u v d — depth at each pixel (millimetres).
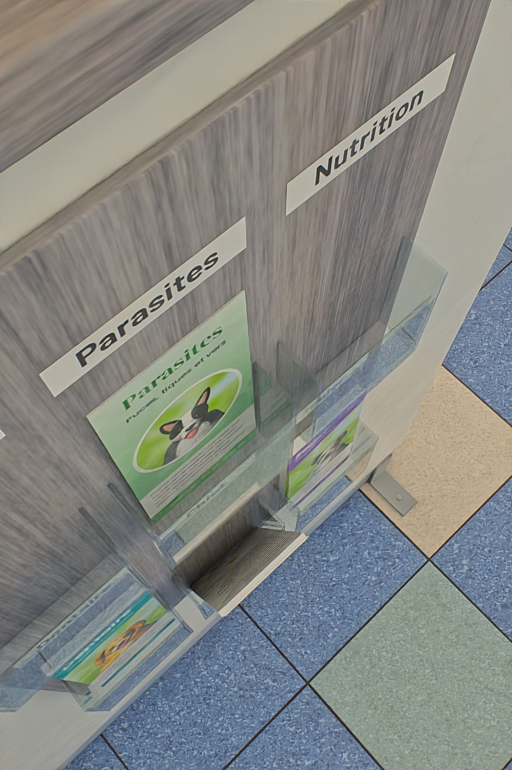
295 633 1348
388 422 1098
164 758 1274
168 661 1228
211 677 1321
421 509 1432
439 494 1443
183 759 1273
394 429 1193
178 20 215
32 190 239
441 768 1266
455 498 1440
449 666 1326
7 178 228
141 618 717
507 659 1330
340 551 1403
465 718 1294
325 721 1293
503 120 513
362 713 1298
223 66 263
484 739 1282
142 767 1269
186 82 255
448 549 1403
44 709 806
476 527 1419
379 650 1336
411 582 1381
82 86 207
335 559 1397
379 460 1334
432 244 604
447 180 519
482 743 1280
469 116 463
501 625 1351
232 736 1286
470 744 1279
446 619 1356
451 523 1422
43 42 189
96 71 207
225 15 227
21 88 193
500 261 1640
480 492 1444
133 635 744
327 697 1308
